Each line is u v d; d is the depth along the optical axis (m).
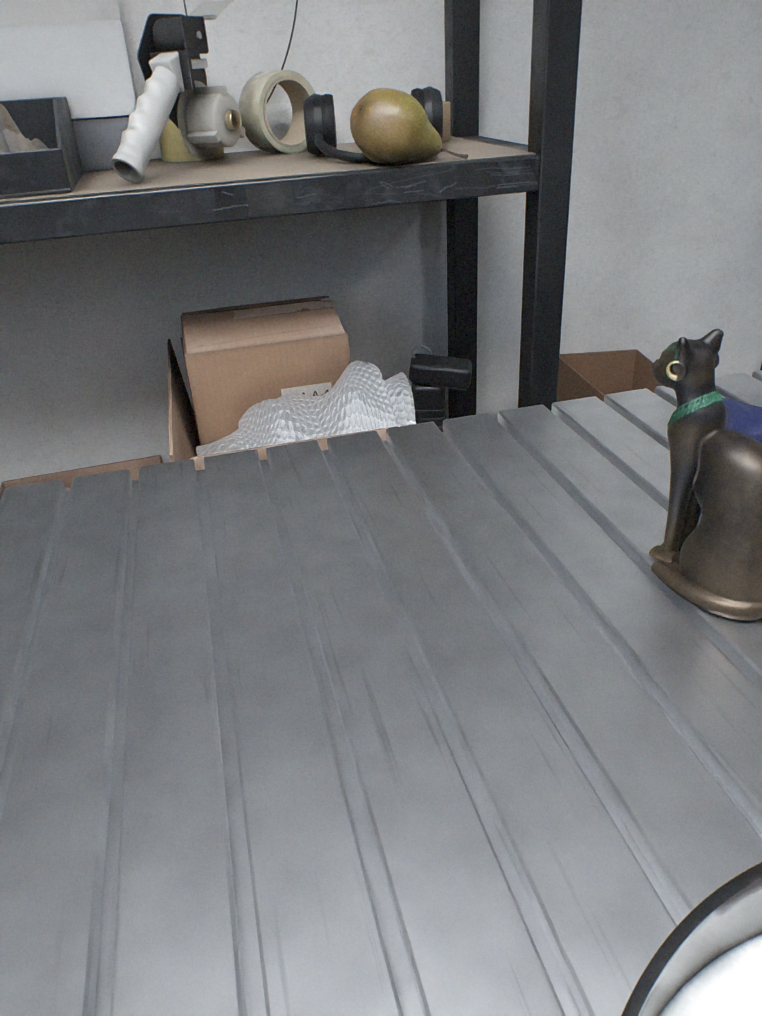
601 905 0.297
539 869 0.312
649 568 0.495
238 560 0.521
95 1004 0.287
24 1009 0.275
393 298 1.268
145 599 0.488
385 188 0.835
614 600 0.461
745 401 0.705
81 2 0.945
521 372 1.018
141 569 0.518
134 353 1.205
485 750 0.367
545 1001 0.268
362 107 0.804
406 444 0.664
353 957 0.285
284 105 1.093
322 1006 0.271
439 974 0.278
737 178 1.320
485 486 0.616
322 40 1.066
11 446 1.225
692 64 1.209
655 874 0.320
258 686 0.413
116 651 0.450
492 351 1.359
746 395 0.717
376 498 0.585
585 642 0.430
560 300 0.950
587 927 0.290
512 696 0.397
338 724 0.402
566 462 0.619
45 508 0.599
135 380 1.225
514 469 0.613
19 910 0.308
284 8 1.037
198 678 0.421
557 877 0.308
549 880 0.307
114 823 0.356
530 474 0.605
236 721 0.392
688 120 1.250
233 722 0.393
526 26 1.123
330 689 0.425
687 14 1.171
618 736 0.370
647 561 0.496
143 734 0.388
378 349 1.304
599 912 0.295
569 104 0.841
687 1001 0.151
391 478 0.611
